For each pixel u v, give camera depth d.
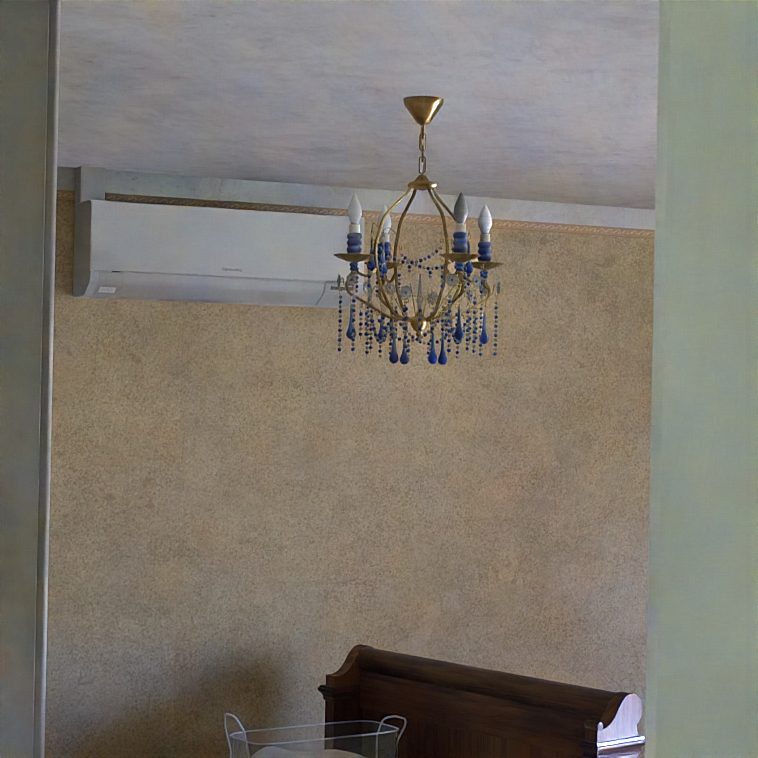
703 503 0.359
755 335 0.345
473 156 5.286
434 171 5.658
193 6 3.304
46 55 1.262
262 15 3.371
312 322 6.088
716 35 0.359
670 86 0.373
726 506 0.352
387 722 5.809
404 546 6.234
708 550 0.357
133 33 3.566
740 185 0.351
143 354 5.840
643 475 6.642
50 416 1.276
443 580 6.297
